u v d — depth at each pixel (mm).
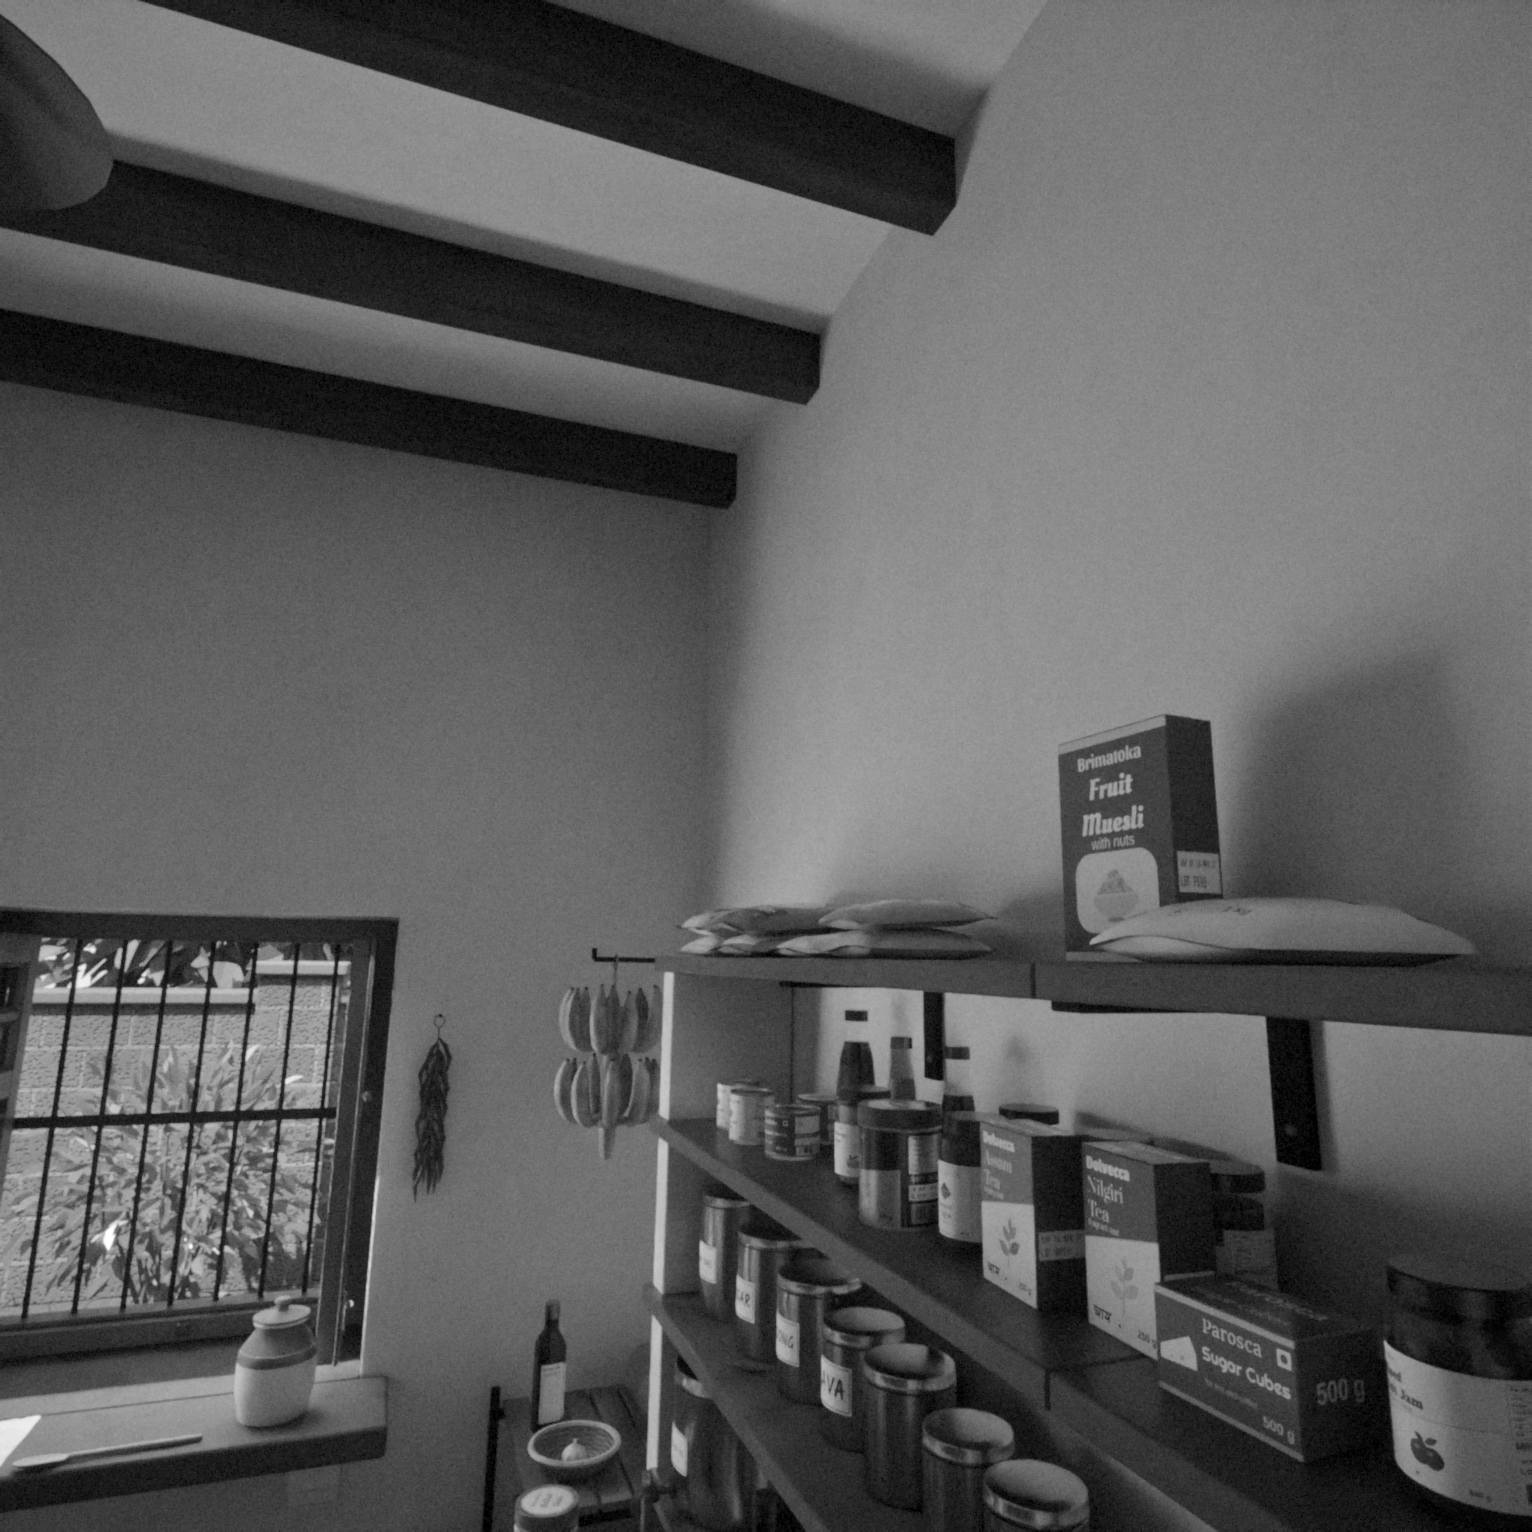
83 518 2300
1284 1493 573
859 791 1763
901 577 1676
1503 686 731
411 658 2501
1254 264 993
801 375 2106
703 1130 1738
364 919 2558
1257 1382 641
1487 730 740
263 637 2390
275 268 1776
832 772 1882
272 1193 2533
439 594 2554
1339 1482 586
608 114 1439
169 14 1436
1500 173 765
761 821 2236
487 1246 2325
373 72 1525
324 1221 5761
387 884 2389
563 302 1943
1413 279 827
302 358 2266
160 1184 5518
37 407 2308
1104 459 1191
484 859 2477
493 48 1359
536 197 1772
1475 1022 469
